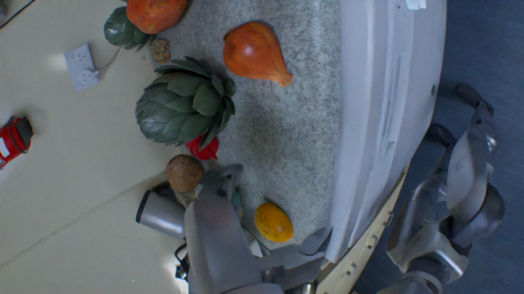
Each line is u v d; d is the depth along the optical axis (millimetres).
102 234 613
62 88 404
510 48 404
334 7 145
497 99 534
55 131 422
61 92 406
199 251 117
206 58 298
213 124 295
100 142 537
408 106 350
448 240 280
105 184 583
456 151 361
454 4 516
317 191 241
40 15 276
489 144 385
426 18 302
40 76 343
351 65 196
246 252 125
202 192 171
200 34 281
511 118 500
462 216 264
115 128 559
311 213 266
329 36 153
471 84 611
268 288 101
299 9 148
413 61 294
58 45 353
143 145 643
